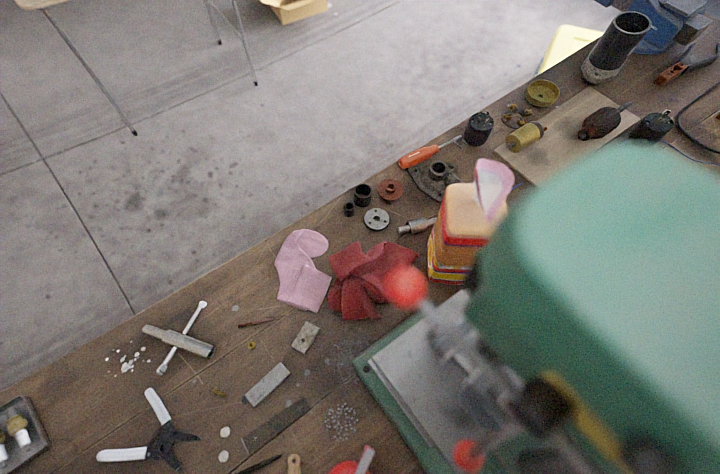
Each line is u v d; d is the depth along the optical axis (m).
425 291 0.843
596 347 0.204
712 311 0.204
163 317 0.812
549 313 0.221
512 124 1.052
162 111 2.257
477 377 0.516
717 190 0.235
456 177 0.936
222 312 0.817
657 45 1.147
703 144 1.015
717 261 0.216
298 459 0.693
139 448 0.704
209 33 2.537
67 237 1.897
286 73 2.405
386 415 0.736
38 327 1.714
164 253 1.867
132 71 2.376
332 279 0.852
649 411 0.199
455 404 0.568
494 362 0.416
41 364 1.650
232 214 1.966
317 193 2.029
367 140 2.189
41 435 0.708
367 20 2.625
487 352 0.414
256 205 1.991
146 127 2.197
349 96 2.333
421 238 0.900
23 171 2.052
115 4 2.616
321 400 0.754
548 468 0.467
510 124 1.052
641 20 1.007
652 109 1.076
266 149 2.150
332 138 2.192
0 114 2.204
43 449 0.702
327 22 2.610
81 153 2.110
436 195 0.943
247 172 2.080
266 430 0.718
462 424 0.557
